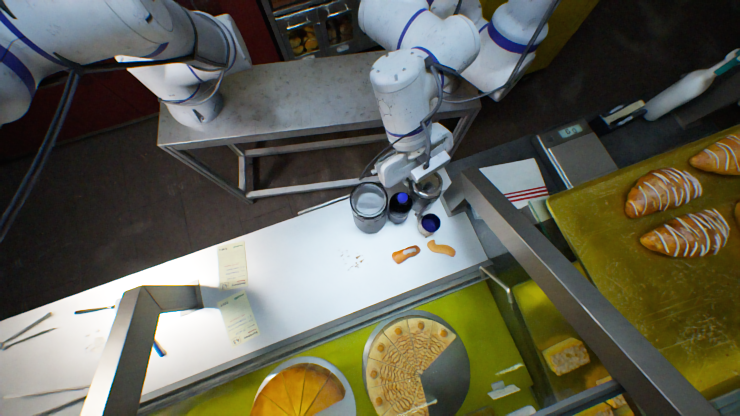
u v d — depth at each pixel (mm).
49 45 354
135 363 518
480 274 716
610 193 517
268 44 1706
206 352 724
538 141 835
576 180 789
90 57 388
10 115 343
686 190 472
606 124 826
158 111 1872
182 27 517
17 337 740
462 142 1901
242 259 783
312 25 1845
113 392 463
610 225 502
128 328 529
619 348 377
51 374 716
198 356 721
